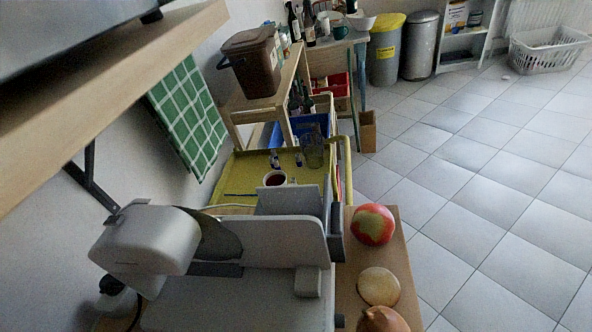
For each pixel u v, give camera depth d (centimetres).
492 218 139.2
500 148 173.2
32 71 22.7
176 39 22.9
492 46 251.9
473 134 188.4
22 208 40.7
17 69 12.2
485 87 227.2
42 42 13.2
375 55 247.7
